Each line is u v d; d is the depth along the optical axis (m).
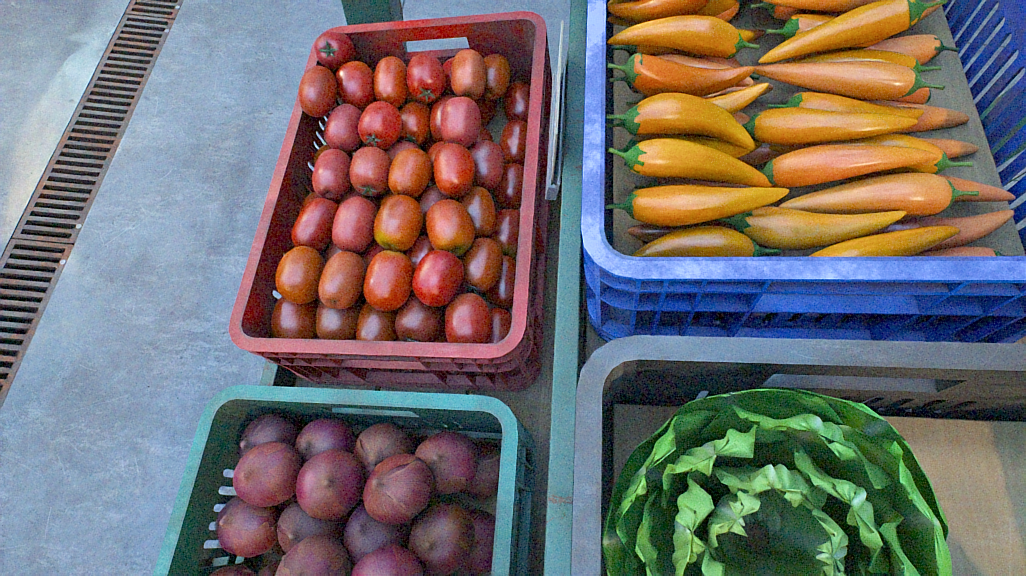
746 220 0.401
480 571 0.605
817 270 0.344
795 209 0.414
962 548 0.355
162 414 1.230
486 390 0.736
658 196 0.390
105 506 1.150
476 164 0.731
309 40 1.695
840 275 0.340
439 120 0.771
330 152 0.729
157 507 1.156
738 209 0.381
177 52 1.640
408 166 0.696
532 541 0.651
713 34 0.449
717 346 0.335
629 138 0.514
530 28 0.783
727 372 0.351
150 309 1.323
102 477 1.171
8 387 1.231
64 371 1.252
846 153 0.391
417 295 0.638
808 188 0.464
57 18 1.660
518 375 0.697
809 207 0.409
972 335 0.420
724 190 0.383
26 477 1.161
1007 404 0.371
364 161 0.705
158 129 1.528
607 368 0.340
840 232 0.387
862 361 0.318
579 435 0.326
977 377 0.320
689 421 0.343
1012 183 1.663
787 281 0.348
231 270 1.378
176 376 1.265
